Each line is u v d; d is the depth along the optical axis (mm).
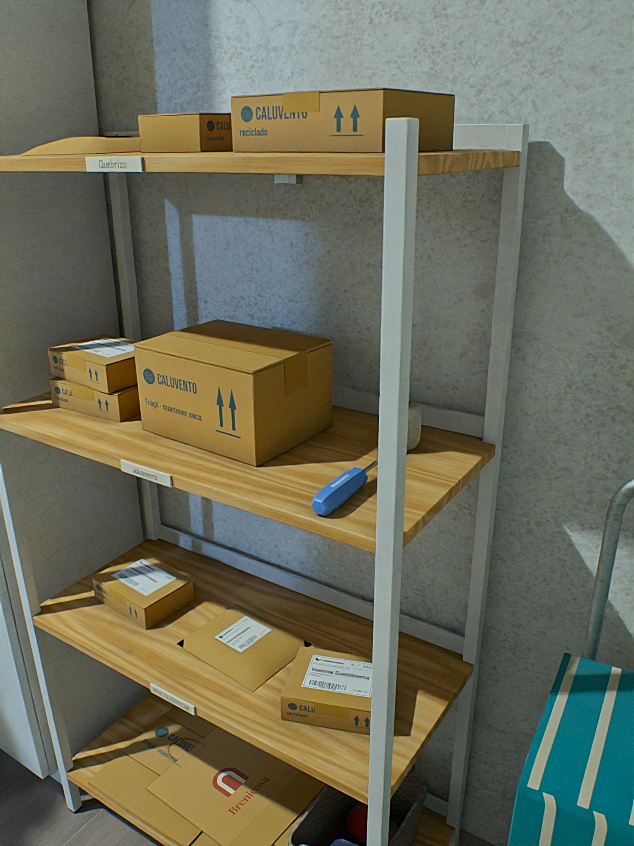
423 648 1150
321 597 1269
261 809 1286
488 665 1146
